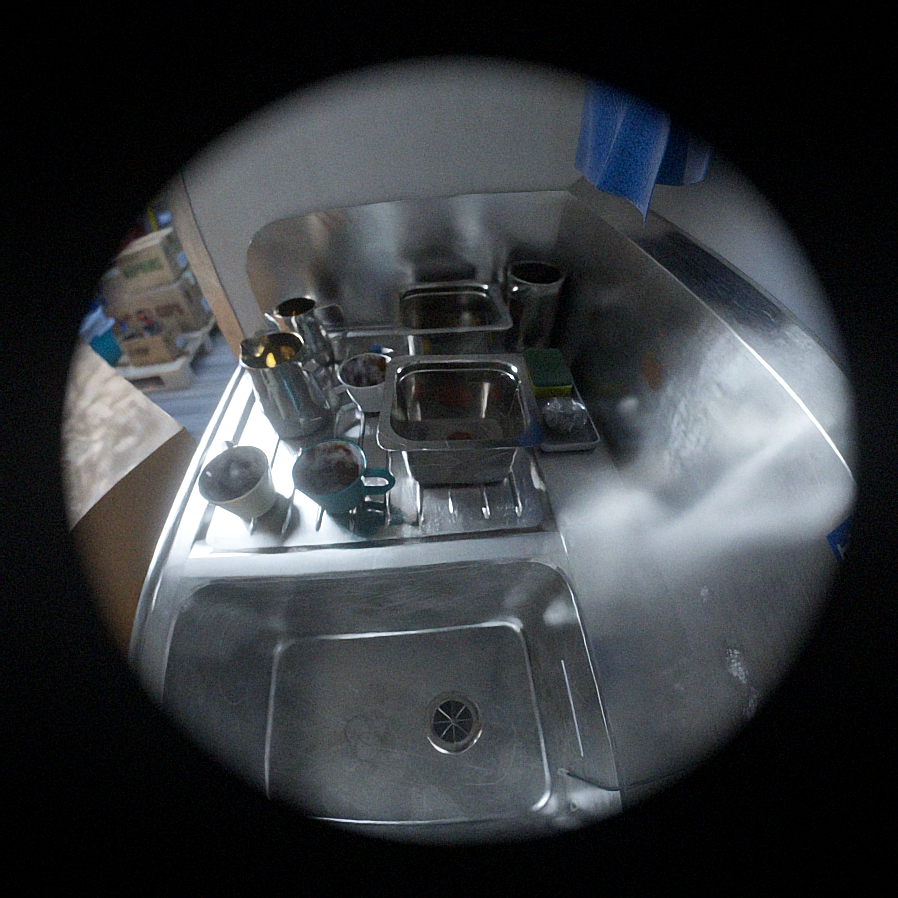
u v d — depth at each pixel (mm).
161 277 1799
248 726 404
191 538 378
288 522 402
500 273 619
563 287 575
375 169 483
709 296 273
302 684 491
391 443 349
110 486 409
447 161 485
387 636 543
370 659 520
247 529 395
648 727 270
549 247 589
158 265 1741
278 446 477
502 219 546
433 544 383
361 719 465
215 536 388
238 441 481
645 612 336
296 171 468
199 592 349
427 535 396
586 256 480
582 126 348
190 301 1964
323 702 477
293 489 430
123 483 423
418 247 570
